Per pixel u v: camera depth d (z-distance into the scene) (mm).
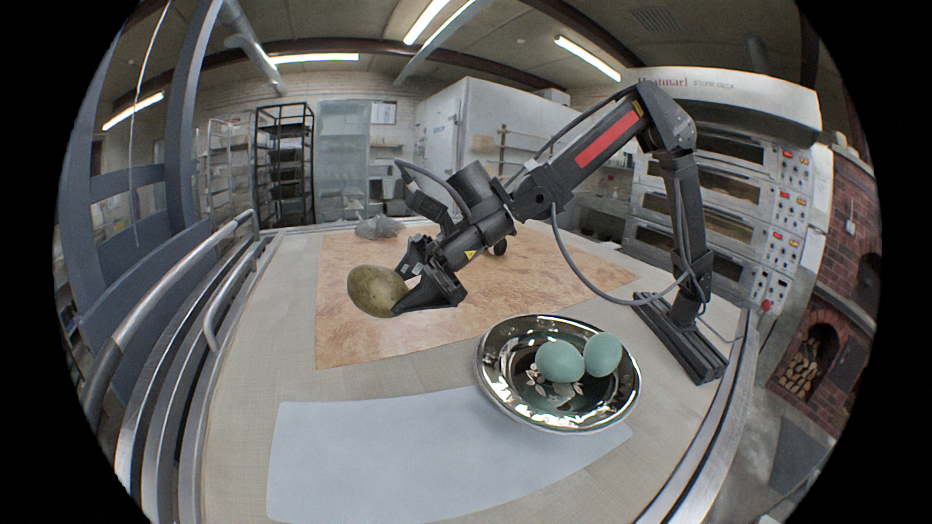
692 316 358
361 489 163
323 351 347
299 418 224
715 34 908
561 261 810
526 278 669
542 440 238
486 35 2503
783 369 738
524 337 405
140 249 226
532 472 198
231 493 93
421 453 217
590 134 291
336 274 603
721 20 669
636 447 208
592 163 303
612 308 535
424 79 4409
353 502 147
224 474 109
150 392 118
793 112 399
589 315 507
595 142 294
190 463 81
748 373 245
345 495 152
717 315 482
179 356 216
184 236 358
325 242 825
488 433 249
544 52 2807
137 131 1296
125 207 1404
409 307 328
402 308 326
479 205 333
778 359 814
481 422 264
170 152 299
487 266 729
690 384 286
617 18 1502
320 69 3319
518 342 398
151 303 160
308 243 806
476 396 304
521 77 3792
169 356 205
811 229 577
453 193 287
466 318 479
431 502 163
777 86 437
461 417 270
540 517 147
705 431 188
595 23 1727
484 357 337
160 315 232
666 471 161
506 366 355
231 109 2799
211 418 164
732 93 811
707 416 211
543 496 170
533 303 547
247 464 138
